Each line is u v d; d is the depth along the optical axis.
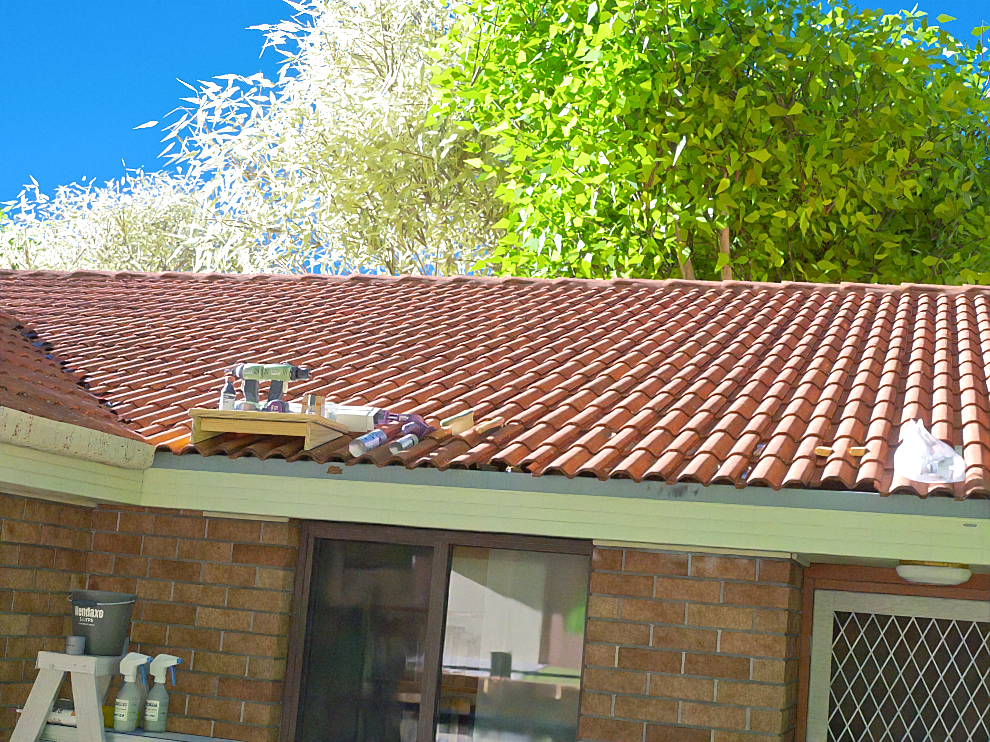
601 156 14.668
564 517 4.781
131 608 4.688
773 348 7.231
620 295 9.219
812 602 5.569
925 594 5.455
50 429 4.504
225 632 5.597
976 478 4.510
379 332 7.946
